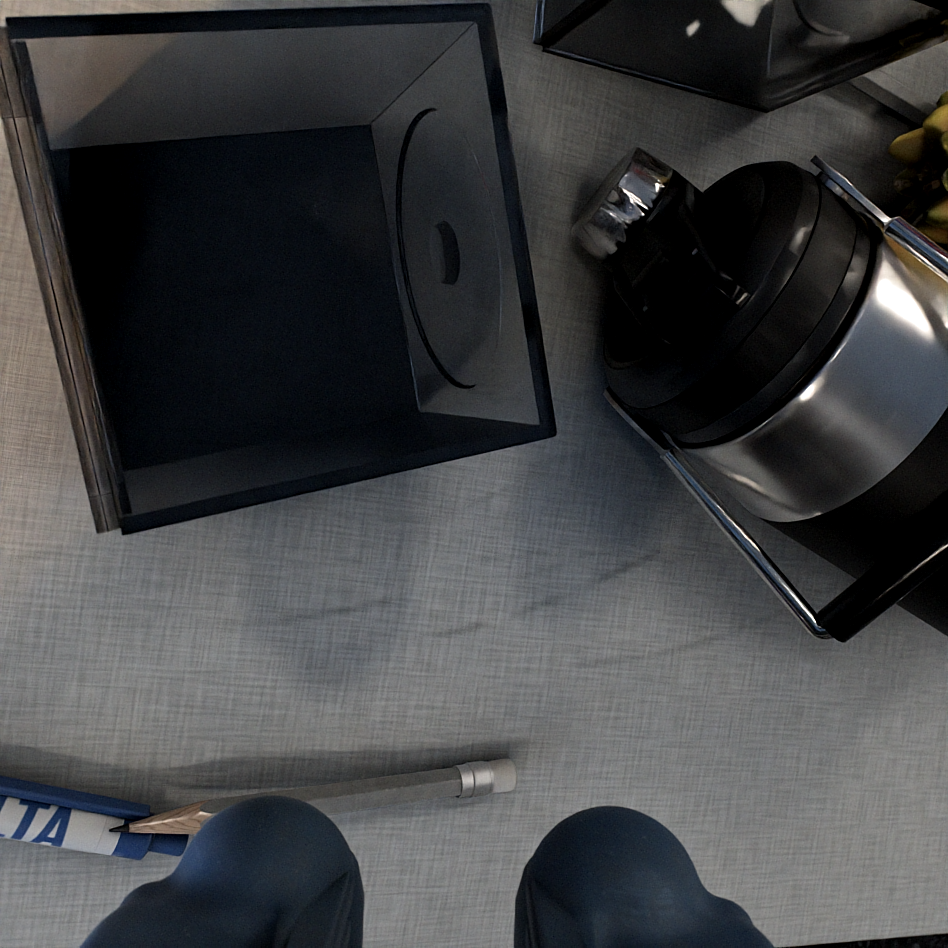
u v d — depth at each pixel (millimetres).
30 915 209
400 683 240
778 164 212
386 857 242
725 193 226
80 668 209
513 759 254
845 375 197
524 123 242
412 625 240
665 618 270
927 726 316
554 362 250
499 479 246
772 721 289
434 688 243
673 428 222
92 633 210
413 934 246
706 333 196
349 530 231
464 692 247
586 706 262
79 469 206
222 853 139
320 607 230
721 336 196
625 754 268
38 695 206
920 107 284
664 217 215
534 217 245
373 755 238
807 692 294
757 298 193
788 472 212
